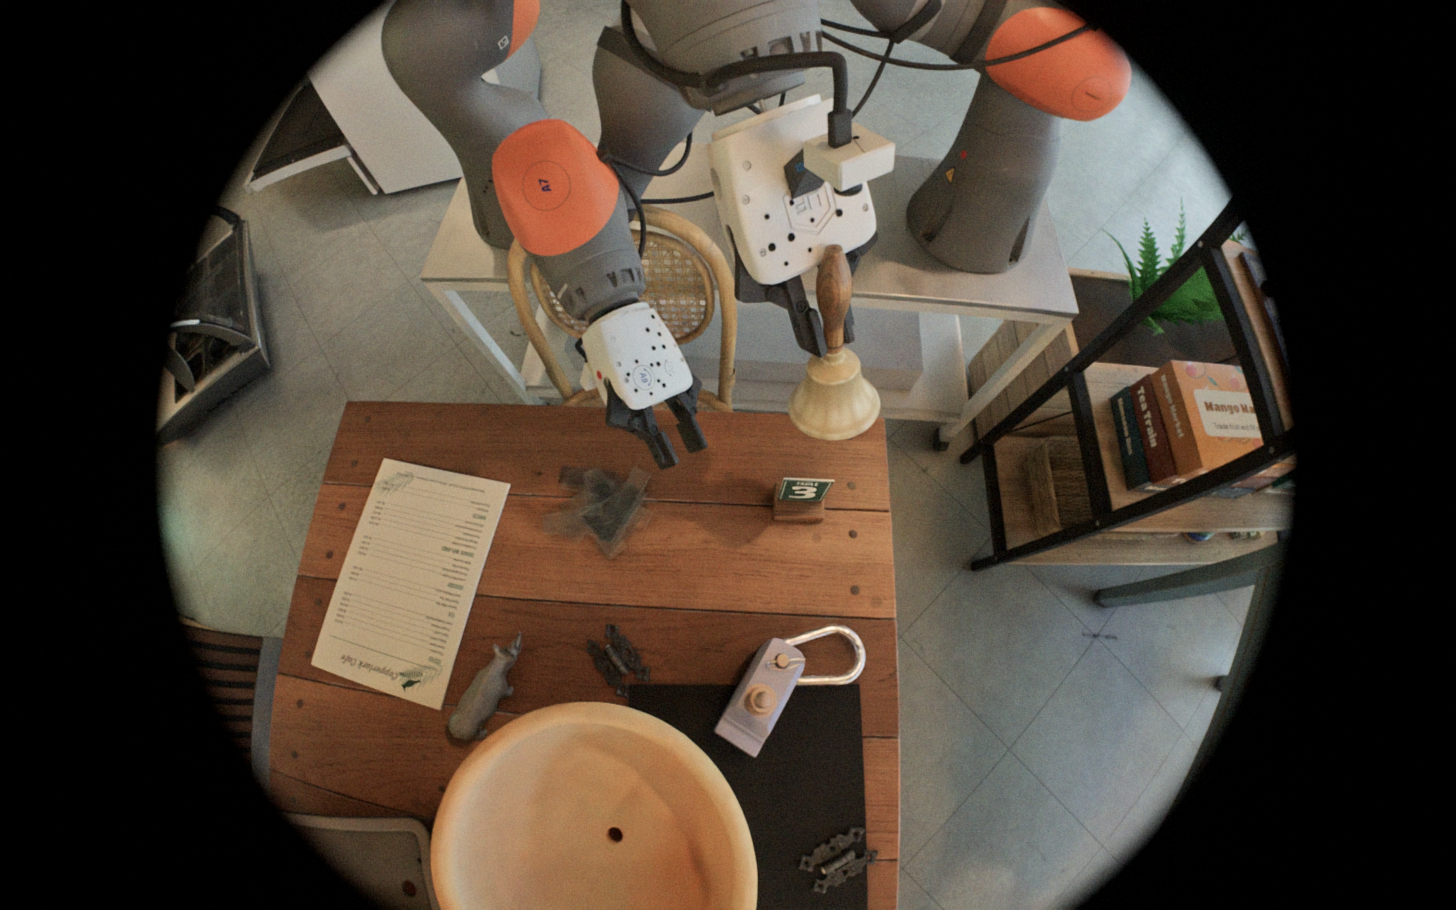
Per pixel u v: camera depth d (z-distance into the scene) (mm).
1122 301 1049
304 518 1414
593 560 613
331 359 1613
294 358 1622
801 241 329
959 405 1258
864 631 578
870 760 529
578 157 468
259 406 1558
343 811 508
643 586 601
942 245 839
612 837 506
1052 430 1272
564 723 432
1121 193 1827
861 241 343
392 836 479
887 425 1481
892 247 873
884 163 248
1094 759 1144
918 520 1379
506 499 643
